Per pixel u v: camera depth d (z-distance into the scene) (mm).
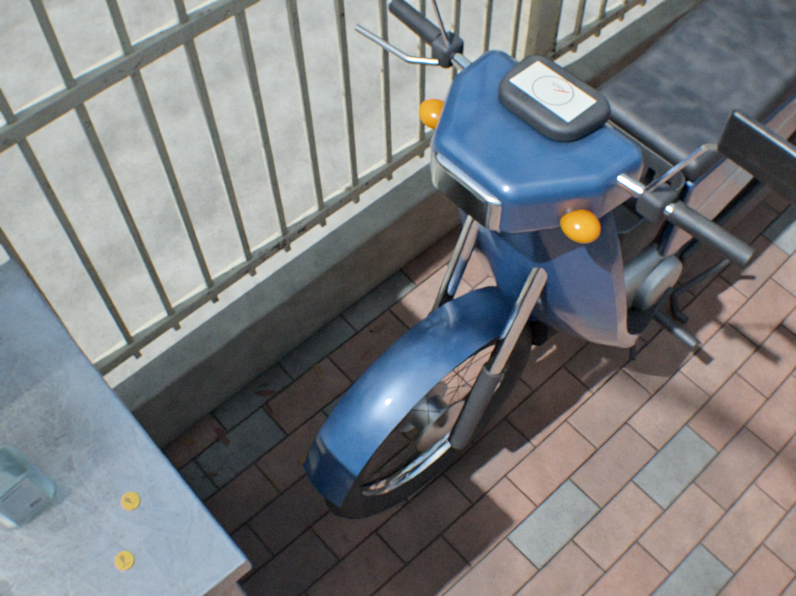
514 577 1858
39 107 1238
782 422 2037
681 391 2092
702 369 2125
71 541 1037
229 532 1928
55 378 1164
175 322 1839
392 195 2144
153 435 1967
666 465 1988
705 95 1575
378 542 1910
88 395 1149
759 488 1949
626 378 2117
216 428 2070
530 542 1900
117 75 1299
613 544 1891
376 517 1942
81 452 1103
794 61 1582
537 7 2017
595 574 1855
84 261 1526
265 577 1871
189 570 1016
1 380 1164
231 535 1927
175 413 1972
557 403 2086
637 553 1877
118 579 1010
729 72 1586
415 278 2295
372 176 2017
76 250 1493
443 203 2229
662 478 1971
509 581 1853
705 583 1832
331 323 2226
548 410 2076
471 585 1851
